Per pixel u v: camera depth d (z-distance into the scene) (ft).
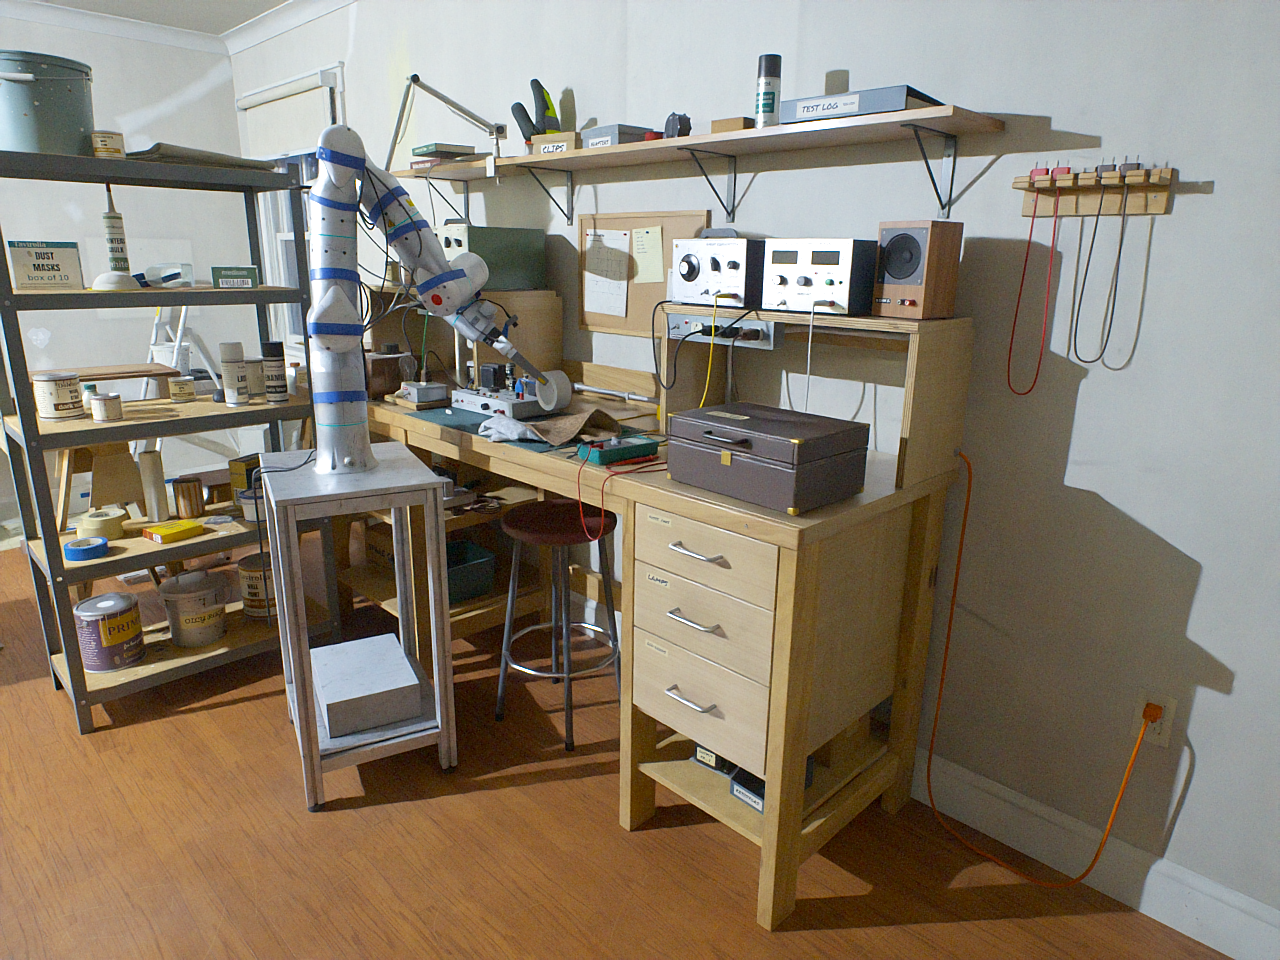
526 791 6.884
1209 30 4.621
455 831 6.395
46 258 7.150
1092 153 5.142
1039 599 5.880
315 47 12.027
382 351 8.579
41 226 12.824
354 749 6.667
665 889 5.845
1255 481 4.843
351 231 6.064
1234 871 5.294
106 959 5.192
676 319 6.619
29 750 7.329
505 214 9.511
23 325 12.907
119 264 7.849
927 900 5.785
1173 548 5.213
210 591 8.396
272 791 6.829
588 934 5.446
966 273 5.837
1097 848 5.850
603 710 8.130
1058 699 5.911
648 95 7.648
